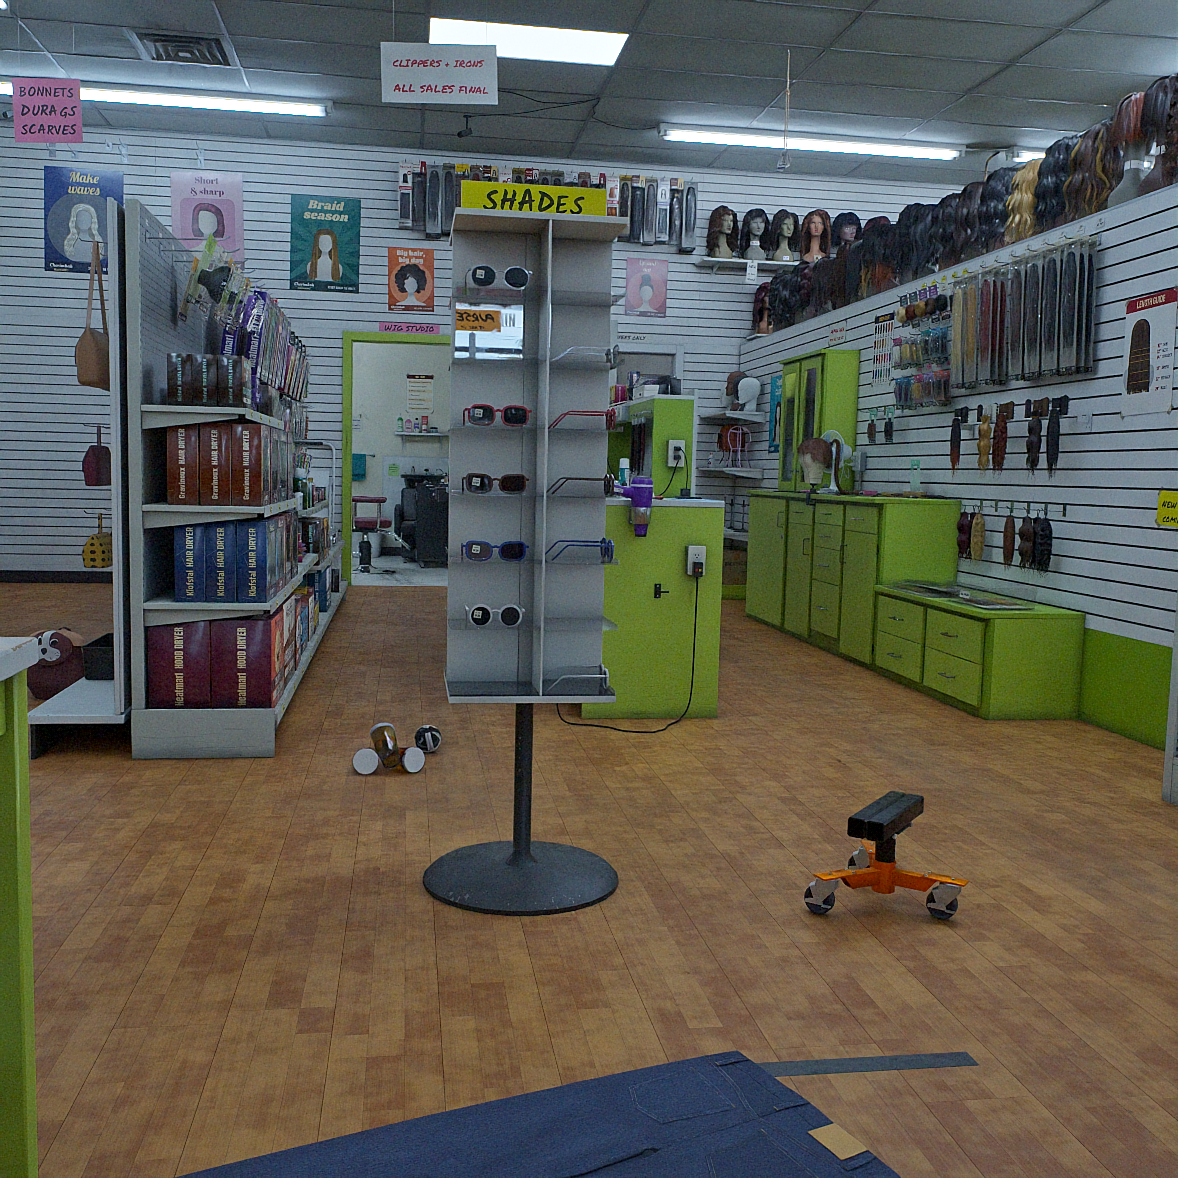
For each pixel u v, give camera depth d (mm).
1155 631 4561
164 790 3618
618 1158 1719
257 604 4012
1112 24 6746
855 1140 1778
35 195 9317
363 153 9663
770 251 10262
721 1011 2218
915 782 3942
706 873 2986
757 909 2746
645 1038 2104
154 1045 2034
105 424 9584
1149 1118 1880
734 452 9846
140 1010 2162
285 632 4511
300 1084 1918
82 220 9387
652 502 4781
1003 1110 1892
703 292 10209
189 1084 1909
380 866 2977
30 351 9429
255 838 3175
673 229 9932
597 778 3890
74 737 4280
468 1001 2233
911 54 7308
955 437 5947
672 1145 1759
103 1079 1918
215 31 7219
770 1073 1990
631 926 2623
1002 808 3653
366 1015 2165
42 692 4923
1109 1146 1797
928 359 6325
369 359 13335
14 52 7692
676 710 4889
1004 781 3985
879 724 4865
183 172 9465
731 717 4931
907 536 6140
